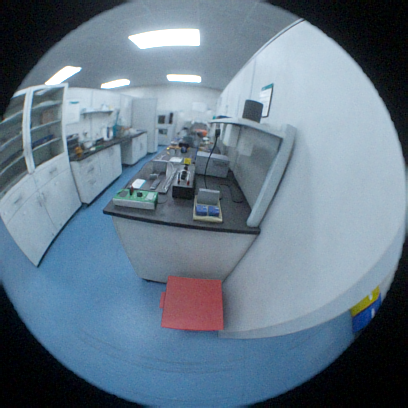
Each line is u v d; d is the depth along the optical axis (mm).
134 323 653
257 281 483
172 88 4452
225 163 906
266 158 577
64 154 1025
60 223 1092
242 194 806
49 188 869
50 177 862
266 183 454
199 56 1725
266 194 472
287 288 295
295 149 361
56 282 605
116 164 2235
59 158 953
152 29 612
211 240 605
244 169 868
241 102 964
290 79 288
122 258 1145
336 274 143
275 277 376
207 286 654
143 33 672
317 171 264
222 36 847
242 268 665
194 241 613
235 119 340
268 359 372
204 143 1976
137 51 1281
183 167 854
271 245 458
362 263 79
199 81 3682
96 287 799
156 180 755
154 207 571
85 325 442
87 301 647
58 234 1068
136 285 952
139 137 2994
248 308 468
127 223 566
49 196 881
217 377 291
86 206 1638
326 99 161
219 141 2002
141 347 482
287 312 243
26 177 474
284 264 352
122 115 2765
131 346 463
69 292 616
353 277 89
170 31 740
